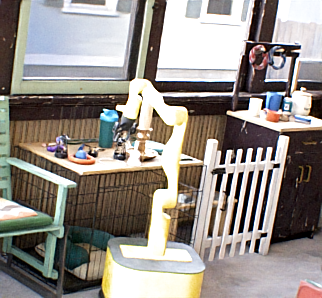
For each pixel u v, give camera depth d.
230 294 5.095
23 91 4.973
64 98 5.130
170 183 4.582
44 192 4.823
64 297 4.706
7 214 4.317
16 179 5.069
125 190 5.665
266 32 6.248
